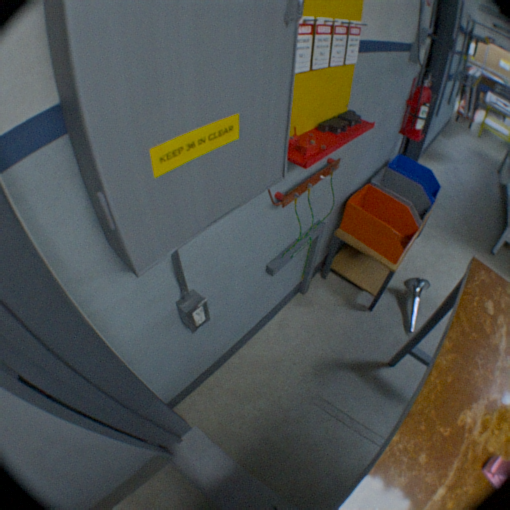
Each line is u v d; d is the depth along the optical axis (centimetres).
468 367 53.9
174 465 97.5
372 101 106.4
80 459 43.5
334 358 135.5
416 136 153.5
